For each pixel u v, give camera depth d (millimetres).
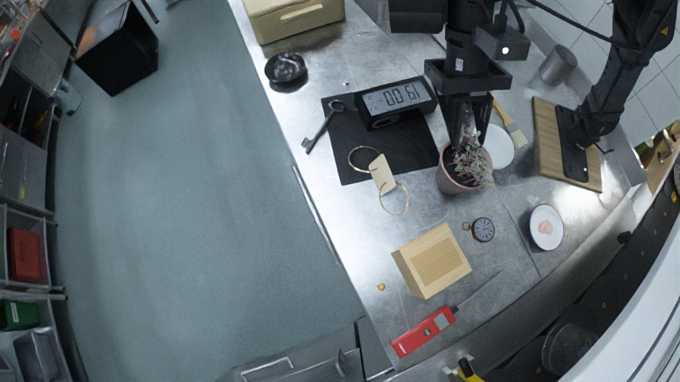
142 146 1473
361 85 531
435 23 254
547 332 427
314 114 512
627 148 435
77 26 1855
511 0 176
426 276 345
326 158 484
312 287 1219
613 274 440
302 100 523
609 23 345
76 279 1207
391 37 575
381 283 411
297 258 1261
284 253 1268
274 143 1443
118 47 1293
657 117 326
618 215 468
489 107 311
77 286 1193
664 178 499
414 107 468
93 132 1539
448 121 363
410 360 378
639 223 482
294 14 514
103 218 1332
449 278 343
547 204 428
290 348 1132
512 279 410
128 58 1417
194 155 1437
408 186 465
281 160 1412
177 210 1341
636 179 431
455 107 323
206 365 1096
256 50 572
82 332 1100
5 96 1026
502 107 514
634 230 469
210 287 1219
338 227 446
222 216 1327
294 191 1360
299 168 479
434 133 495
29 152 1145
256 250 1274
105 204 1360
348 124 503
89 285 1200
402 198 459
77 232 1304
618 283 432
